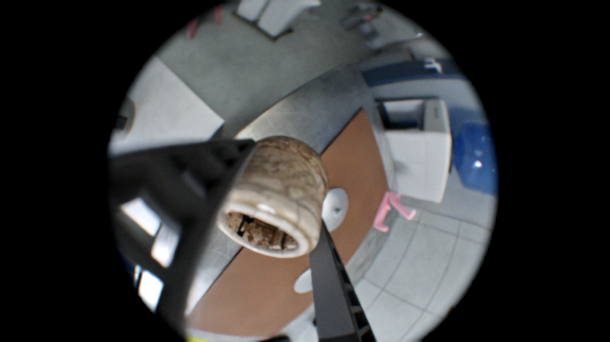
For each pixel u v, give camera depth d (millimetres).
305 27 822
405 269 344
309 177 62
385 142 302
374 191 292
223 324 131
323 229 77
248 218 87
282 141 67
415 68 429
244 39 608
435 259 284
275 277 177
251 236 78
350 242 275
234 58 636
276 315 198
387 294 320
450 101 291
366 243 343
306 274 208
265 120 137
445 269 229
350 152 216
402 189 502
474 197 263
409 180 437
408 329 165
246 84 751
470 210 260
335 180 207
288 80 910
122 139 88
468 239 213
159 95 126
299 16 503
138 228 444
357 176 239
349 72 194
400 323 204
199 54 477
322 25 908
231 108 744
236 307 145
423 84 352
